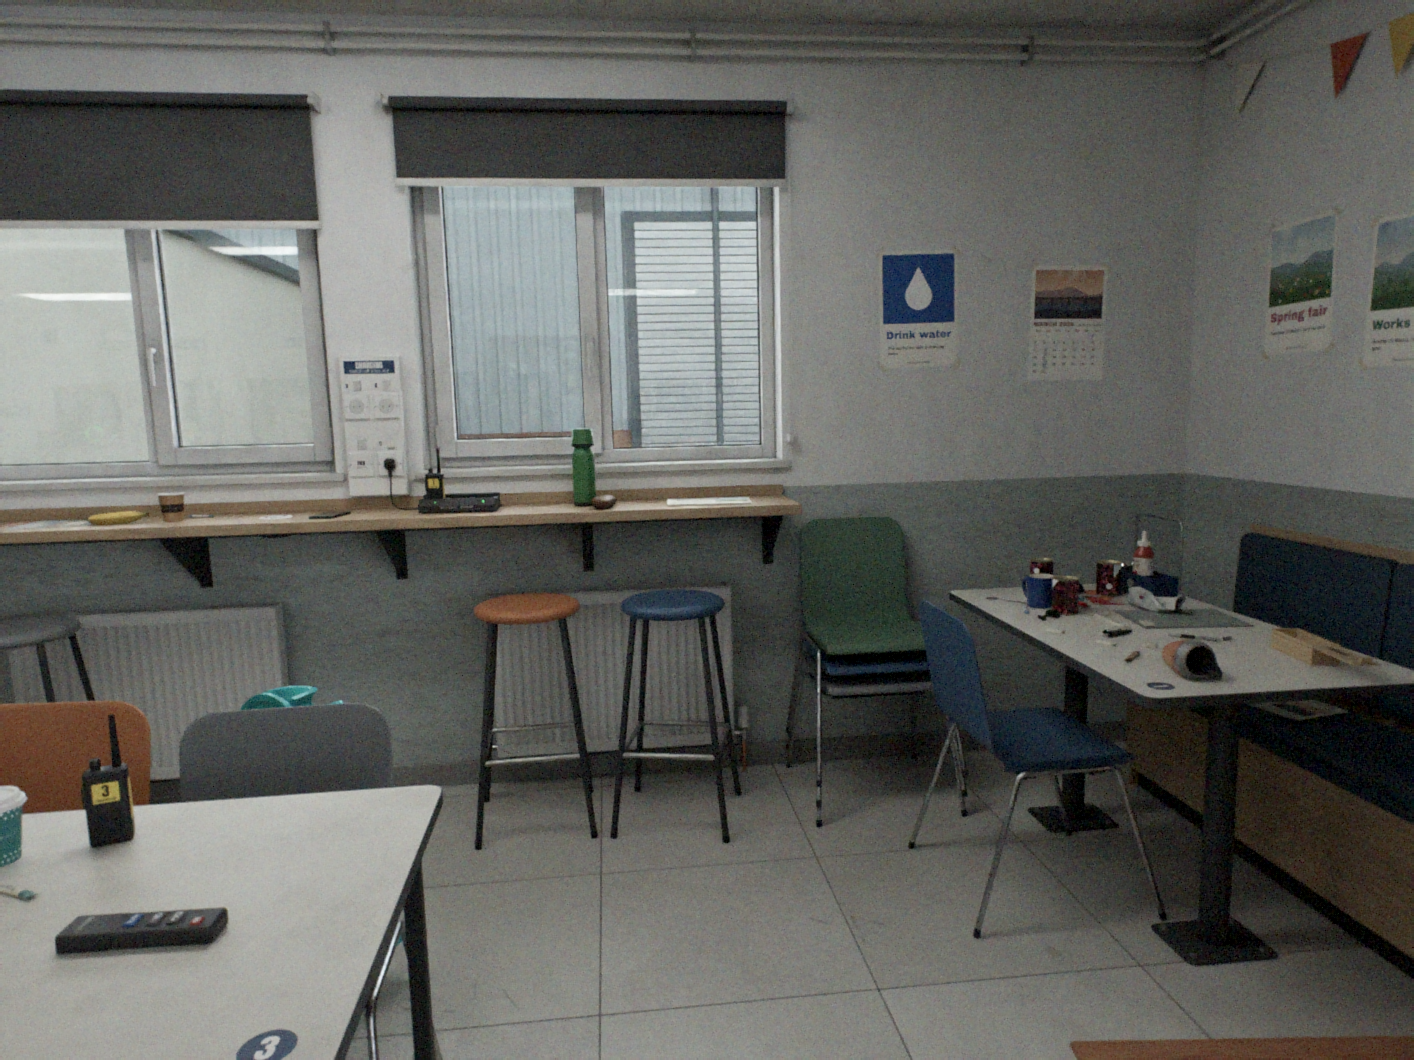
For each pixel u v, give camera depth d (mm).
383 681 3420
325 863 1361
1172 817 3092
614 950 2409
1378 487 2749
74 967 1121
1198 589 3602
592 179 3226
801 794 3337
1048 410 3561
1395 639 2633
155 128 3059
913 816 3141
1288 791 2546
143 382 3306
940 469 3545
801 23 3264
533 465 3479
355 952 1135
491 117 3168
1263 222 3178
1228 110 3333
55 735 1907
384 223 3205
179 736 3268
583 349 3437
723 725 3284
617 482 3415
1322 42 2898
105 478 3299
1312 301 2973
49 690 2838
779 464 3453
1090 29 3382
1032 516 3612
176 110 3059
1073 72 3396
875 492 3529
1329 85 2877
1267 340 3177
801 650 3418
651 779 3502
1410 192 2606
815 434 3473
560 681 3397
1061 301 3506
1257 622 2650
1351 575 2791
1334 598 2853
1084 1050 1977
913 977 2269
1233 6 3225
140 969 1113
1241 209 3284
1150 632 2566
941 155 3384
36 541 2893
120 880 1328
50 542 2926
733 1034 2079
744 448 3576
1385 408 2714
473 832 3100
